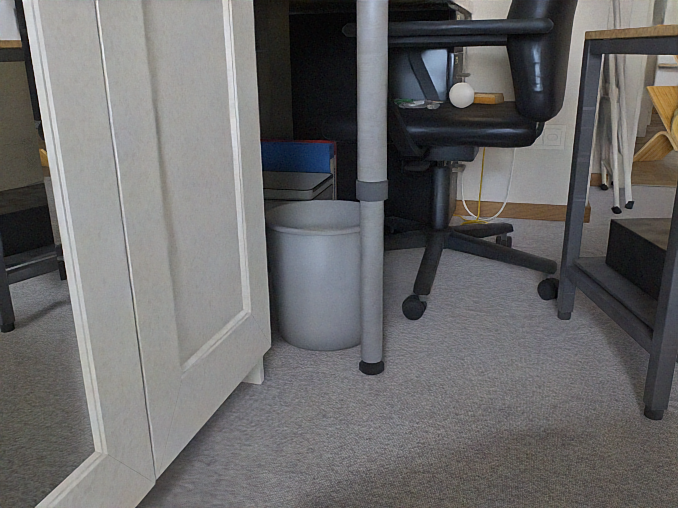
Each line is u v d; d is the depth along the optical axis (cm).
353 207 139.0
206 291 89.8
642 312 108.5
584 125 127.3
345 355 126.4
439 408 107.3
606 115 252.2
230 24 89.6
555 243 196.7
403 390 113.1
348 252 120.1
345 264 120.8
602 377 116.6
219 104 89.3
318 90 197.1
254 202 102.0
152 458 78.2
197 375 87.4
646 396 103.4
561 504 84.3
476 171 225.2
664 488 87.1
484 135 131.2
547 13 125.3
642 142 400.7
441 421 103.5
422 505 84.5
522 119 130.7
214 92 87.6
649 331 104.9
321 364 122.9
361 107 102.3
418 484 88.6
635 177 294.1
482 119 132.4
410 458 94.3
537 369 119.8
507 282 164.5
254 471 91.8
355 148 199.5
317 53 193.6
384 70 100.5
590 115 126.7
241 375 102.1
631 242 121.3
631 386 113.4
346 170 202.6
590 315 143.6
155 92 73.6
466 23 119.7
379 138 103.4
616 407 106.8
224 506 84.8
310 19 191.1
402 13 183.0
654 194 259.8
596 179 274.6
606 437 98.7
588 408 106.7
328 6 161.6
